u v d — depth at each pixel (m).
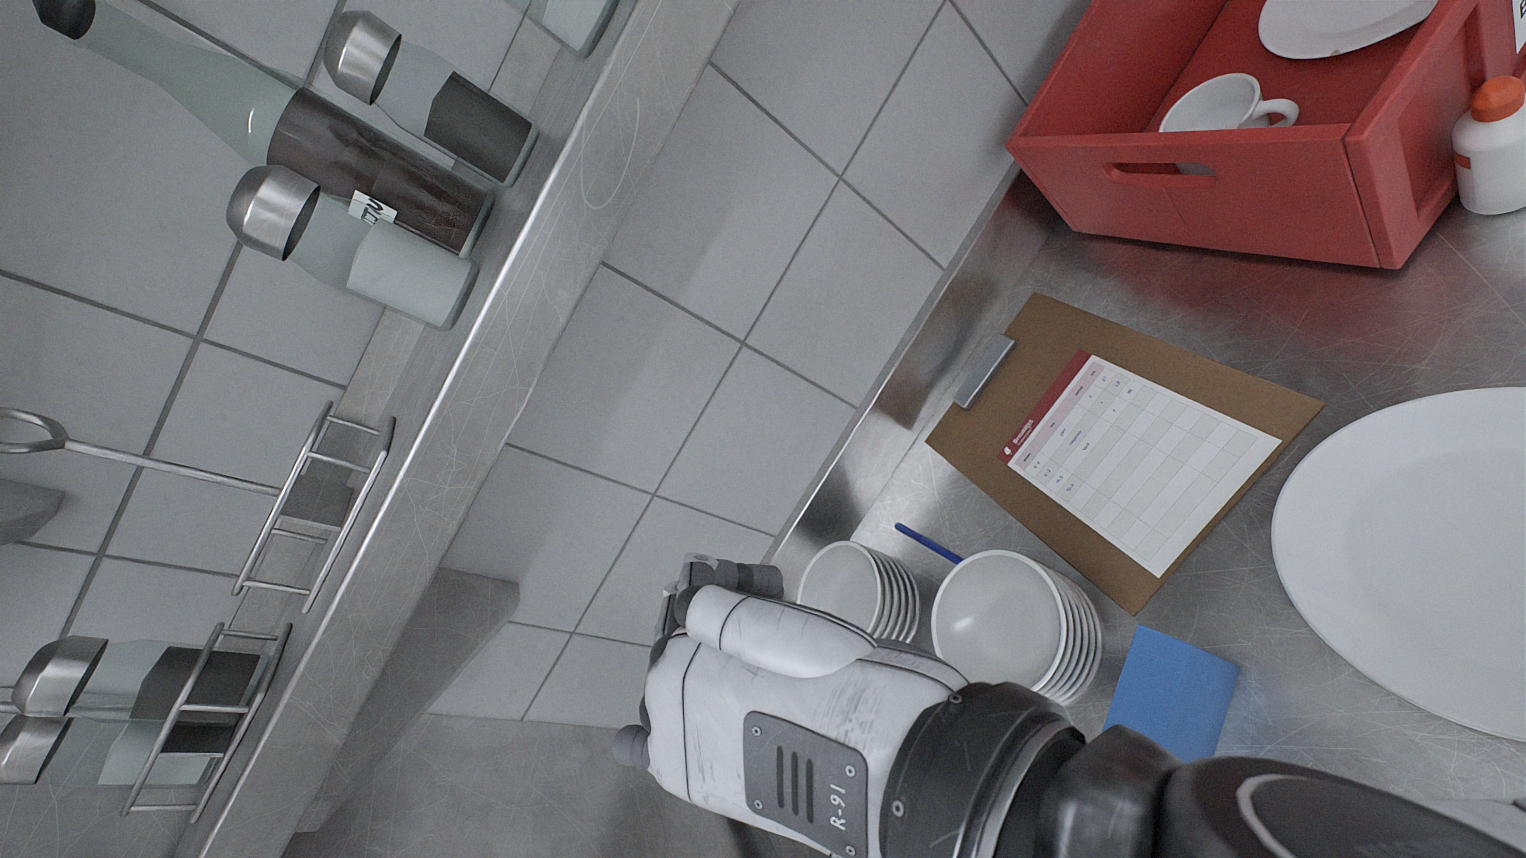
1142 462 0.558
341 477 0.517
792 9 0.530
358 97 0.298
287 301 0.462
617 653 0.750
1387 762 0.387
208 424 0.473
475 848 0.568
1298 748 0.418
